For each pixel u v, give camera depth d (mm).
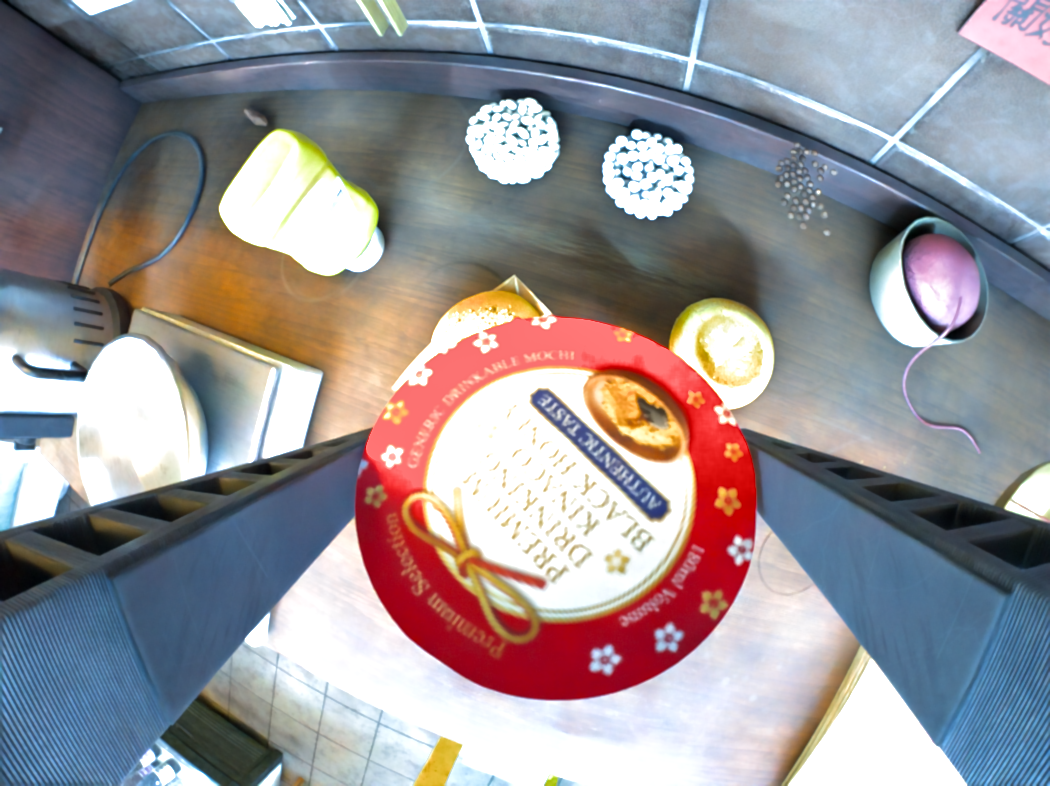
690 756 311
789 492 65
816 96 231
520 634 68
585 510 77
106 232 447
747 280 324
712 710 312
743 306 293
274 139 232
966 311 232
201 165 410
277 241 263
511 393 89
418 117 373
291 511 59
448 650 67
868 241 306
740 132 289
